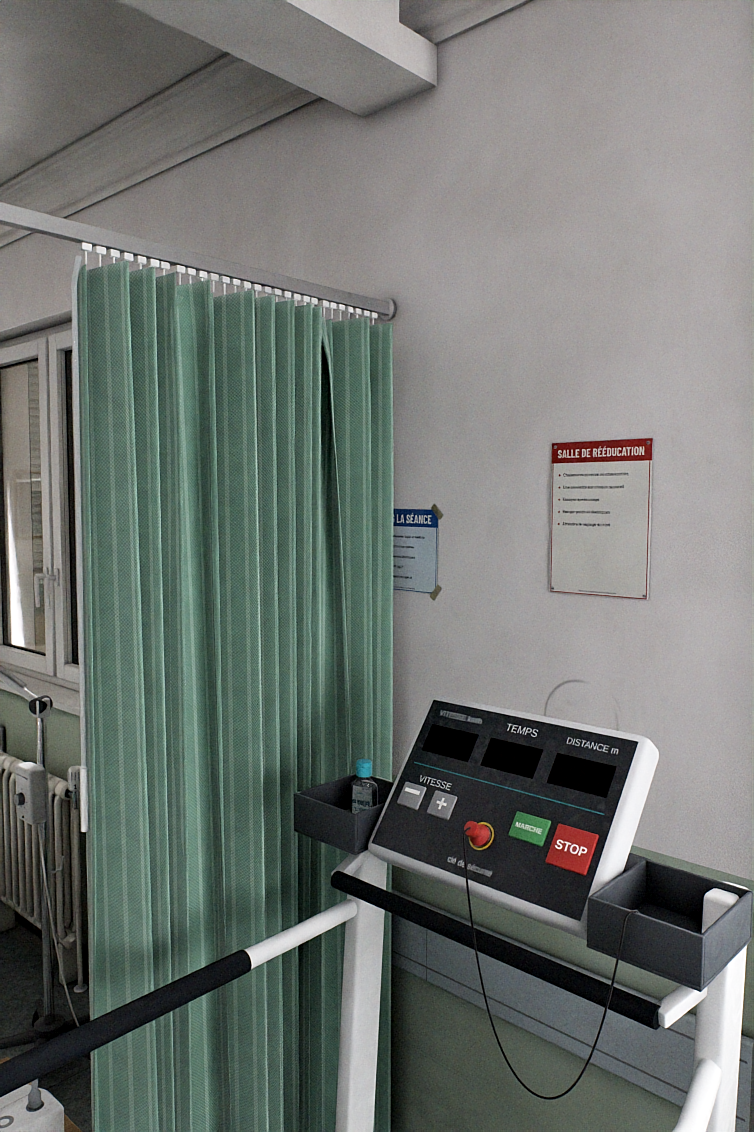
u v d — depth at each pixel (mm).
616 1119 1678
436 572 1915
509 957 1252
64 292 3000
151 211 2608
